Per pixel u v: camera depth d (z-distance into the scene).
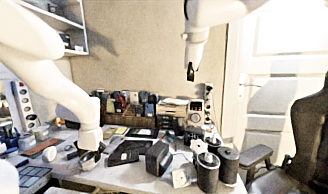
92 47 1.078
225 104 0.915
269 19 0.824
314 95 0.652
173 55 0.944
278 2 0.796
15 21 0.201
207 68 0.909
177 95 0.996
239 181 0.467
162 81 1.001
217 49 0.872
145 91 1.034
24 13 0.218
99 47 1.064
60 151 0.670
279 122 0.924
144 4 0.920
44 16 0.794
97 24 1.029
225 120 0.937
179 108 0.838
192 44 0.373
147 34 0.956
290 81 0.864
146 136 0.794
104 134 0.808
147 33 0.955
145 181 0.477
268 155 0.708
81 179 0.497
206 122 0.944
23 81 0.303
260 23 0.839
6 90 0.747
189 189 0.441
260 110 0.939
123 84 1.081
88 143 0.526
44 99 0.947
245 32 0.864
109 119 0.979
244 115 0.971
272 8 0.808
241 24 0.811
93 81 1.141
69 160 0.600
